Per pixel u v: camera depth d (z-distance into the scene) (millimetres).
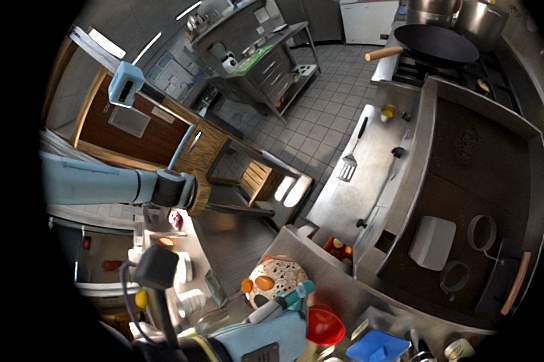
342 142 1255
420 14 316
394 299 116
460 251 123
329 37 2007
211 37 873
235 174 1667
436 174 215
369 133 514
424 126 279
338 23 1643
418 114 282
